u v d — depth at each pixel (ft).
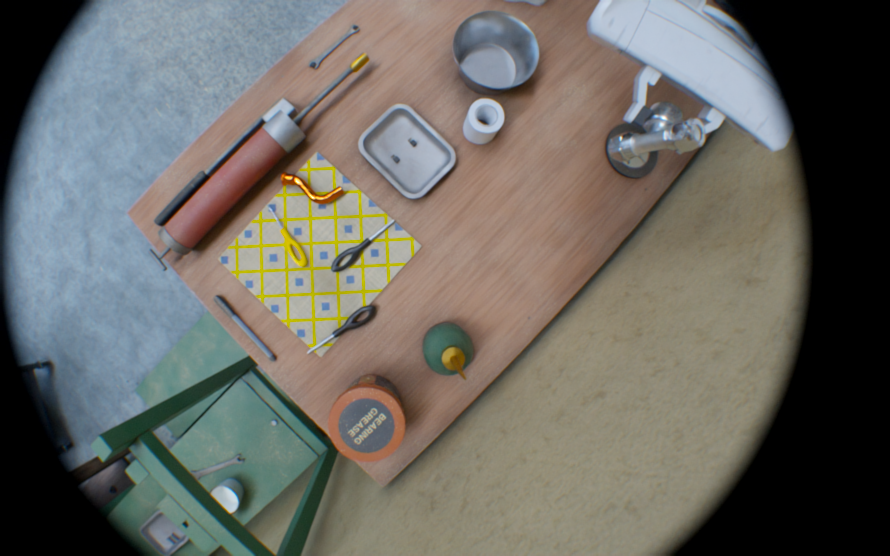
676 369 0.961
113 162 4.704
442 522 1.246
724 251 1.158
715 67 0.782
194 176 1.909
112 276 4.597
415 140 1.924
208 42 4.830
